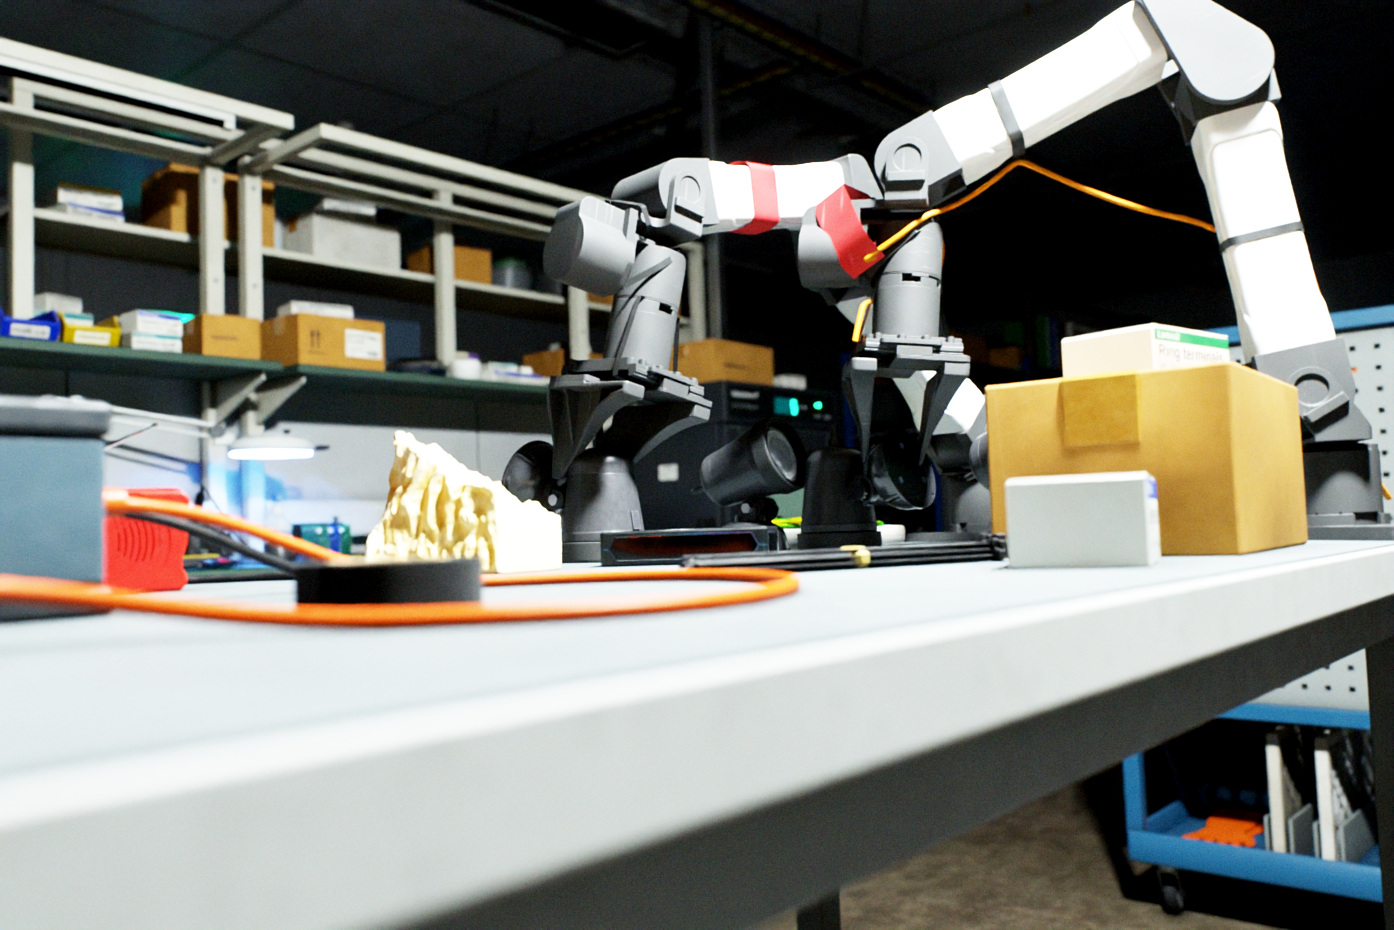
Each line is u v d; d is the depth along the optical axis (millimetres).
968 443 1223
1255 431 662
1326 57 5537
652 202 955
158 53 5033
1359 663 2001
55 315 2297
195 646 299
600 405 914
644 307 943
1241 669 621
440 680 212
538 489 976
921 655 287
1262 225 885
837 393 13608
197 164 2761
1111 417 668
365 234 3314
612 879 265
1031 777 426
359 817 167
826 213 992
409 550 767
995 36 5161
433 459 776
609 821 204
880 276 977
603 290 931
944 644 296
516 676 214
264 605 478
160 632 351
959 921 2251
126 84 2287
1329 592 595
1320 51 5461
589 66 5338
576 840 198
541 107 5833
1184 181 7549
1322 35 5275
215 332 2524
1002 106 947
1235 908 2270
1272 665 664
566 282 918
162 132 5871
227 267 3178
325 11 4688
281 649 283
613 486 937
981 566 612
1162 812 2364
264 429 2899
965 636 305
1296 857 2035
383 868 169
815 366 13306
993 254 9466
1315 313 866
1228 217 894
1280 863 2052
